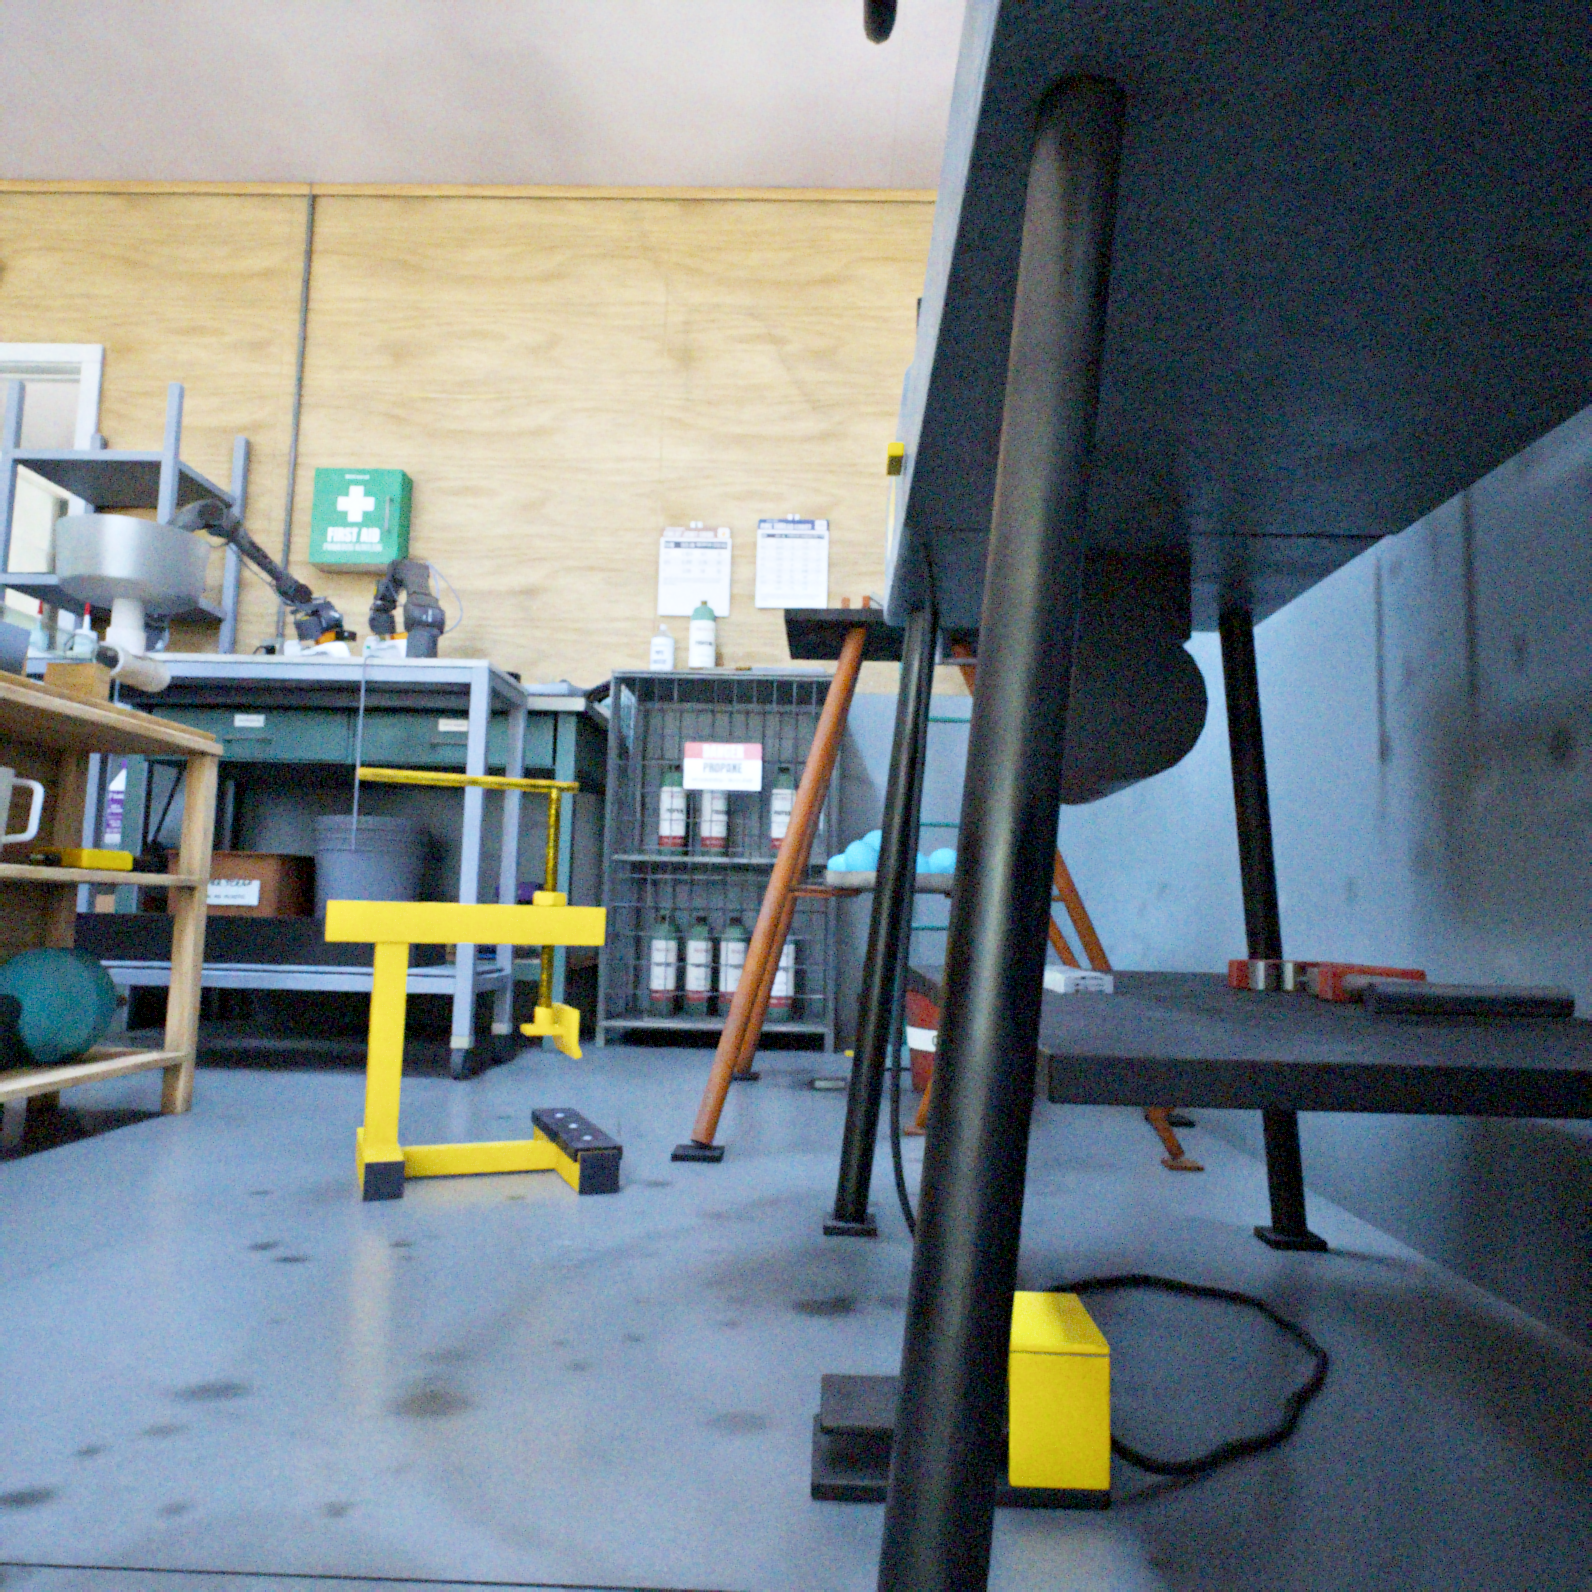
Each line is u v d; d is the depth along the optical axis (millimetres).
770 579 3601
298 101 3385
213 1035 3070
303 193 3758
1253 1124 1789
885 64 3178
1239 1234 1341
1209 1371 925
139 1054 1898
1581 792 1023
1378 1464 771
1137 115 509
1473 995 662
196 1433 772
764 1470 741
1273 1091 450
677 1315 1022
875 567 3608
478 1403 830
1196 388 765
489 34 3106
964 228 595
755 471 3648
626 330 3704
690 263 3722
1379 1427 828
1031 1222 1370
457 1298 1052
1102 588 1113
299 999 3511
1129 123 514
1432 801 1277
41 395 5413
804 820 1905
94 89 3357
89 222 3781
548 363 3698
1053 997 788
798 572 3602
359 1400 830
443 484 3665
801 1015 3431
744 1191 1488
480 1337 958
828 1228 1291
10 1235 1211
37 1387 838
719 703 3563
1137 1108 2245
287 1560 625
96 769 2742
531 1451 758
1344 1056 465
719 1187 1506
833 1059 2897
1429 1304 1106
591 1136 1535
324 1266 1135
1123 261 621
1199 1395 877
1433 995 662
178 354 3728
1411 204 566
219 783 3551
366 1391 845
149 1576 607
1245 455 871
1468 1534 684
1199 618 1335
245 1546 638
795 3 2974
